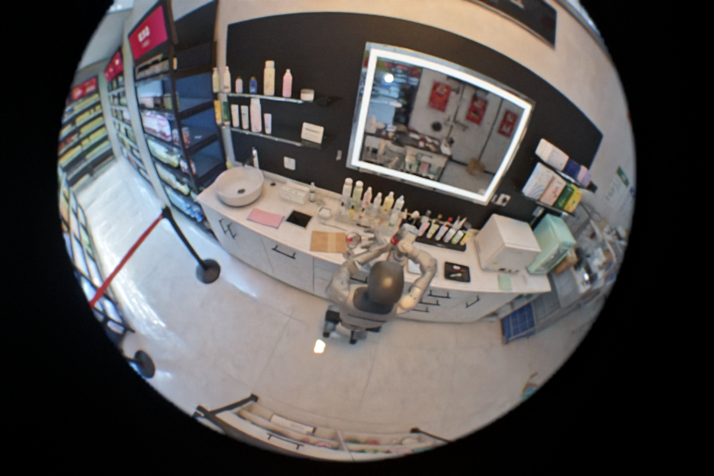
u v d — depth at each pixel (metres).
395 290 0.439
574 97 0.486
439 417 0.408
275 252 1.161
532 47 0.505
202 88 1.191
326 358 0.994
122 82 1.048
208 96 1.217
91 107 1.133
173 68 0.720
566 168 0.597
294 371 0.848
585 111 0.468
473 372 0.745
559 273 0.761
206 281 1.286
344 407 0.609
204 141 1.254
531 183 0.729
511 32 0.523
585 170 0.505
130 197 1.710
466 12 0.571
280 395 0.628
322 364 0.943
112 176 1.853
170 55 0.651
